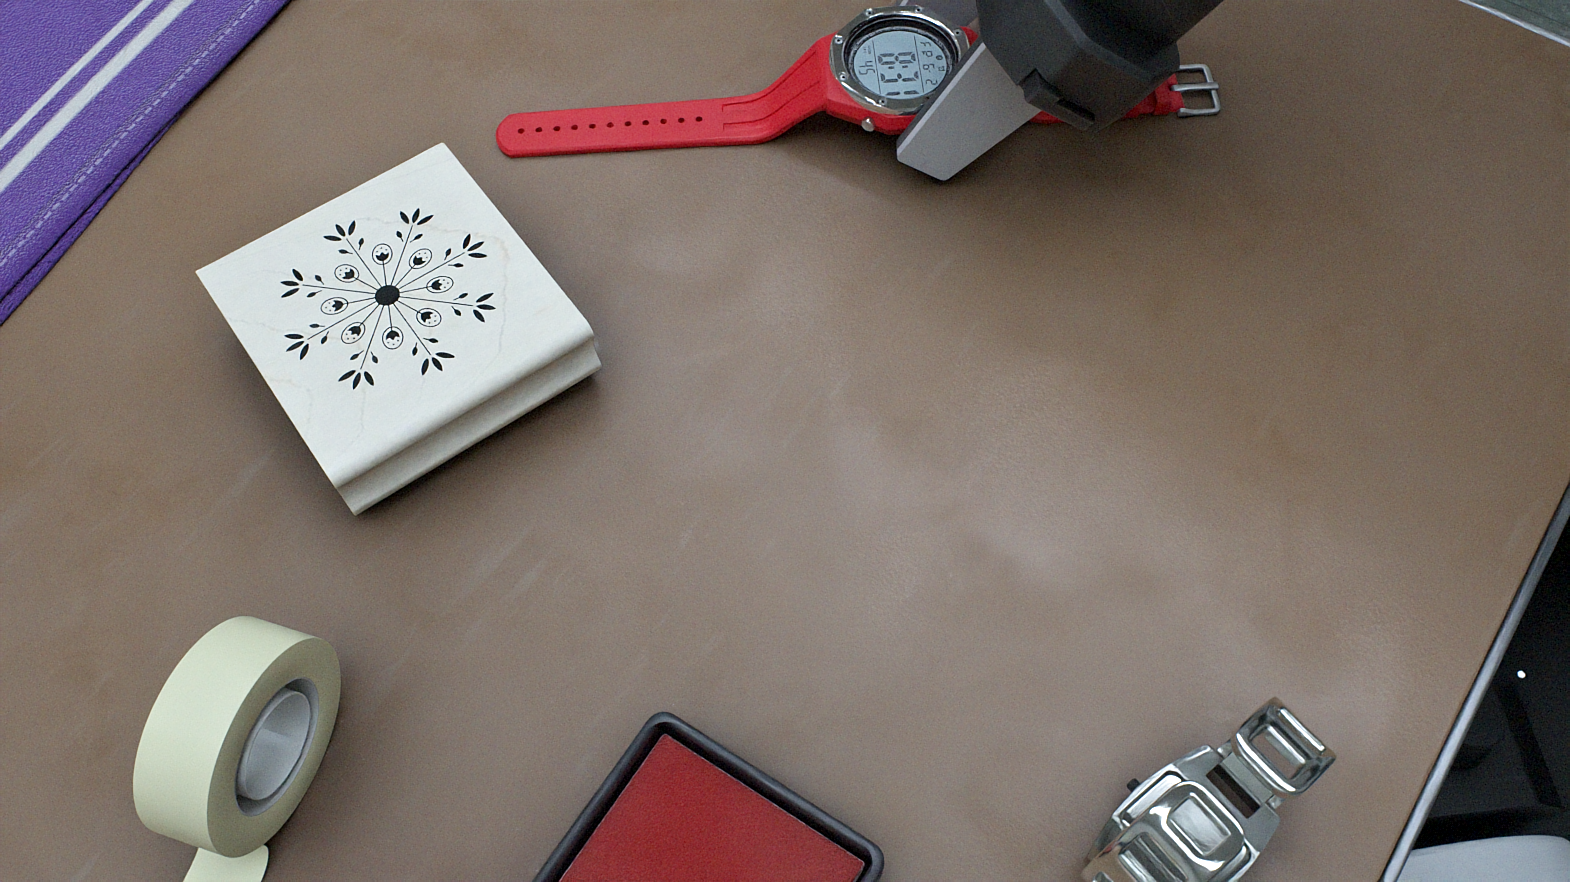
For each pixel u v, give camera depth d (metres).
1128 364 0.408
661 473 0.392
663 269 0.427
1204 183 0.441
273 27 0.480
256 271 0.390
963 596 0.373
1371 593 0.372
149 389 0.408
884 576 0.376
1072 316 0.417
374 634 0.369
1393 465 0.391
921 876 0.337
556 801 0.347
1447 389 0.403
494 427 0.387
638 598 0.373
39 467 0.395
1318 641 0.365
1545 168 0.443
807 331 0.415
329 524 0.385
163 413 0.404
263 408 0.404
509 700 0.360
